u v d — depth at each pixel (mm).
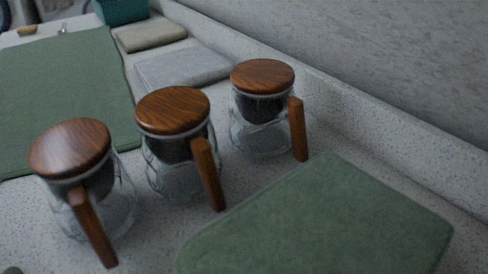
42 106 484
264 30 558
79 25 1039
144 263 217
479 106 227
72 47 794
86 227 182
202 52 652
